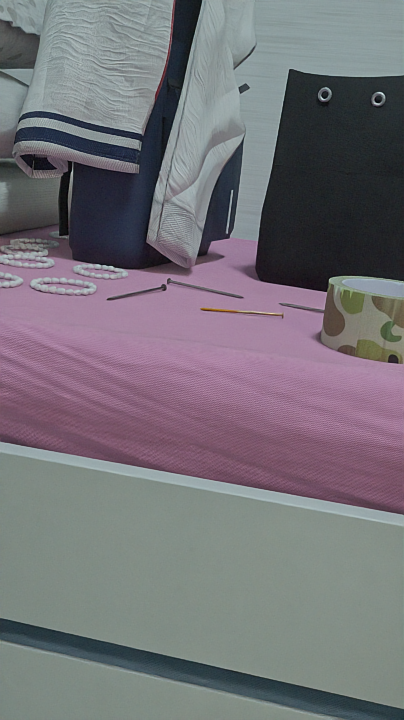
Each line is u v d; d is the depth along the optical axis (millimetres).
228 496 542
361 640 552
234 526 548
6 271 842
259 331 675
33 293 739
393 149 858
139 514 562
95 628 600
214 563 560
